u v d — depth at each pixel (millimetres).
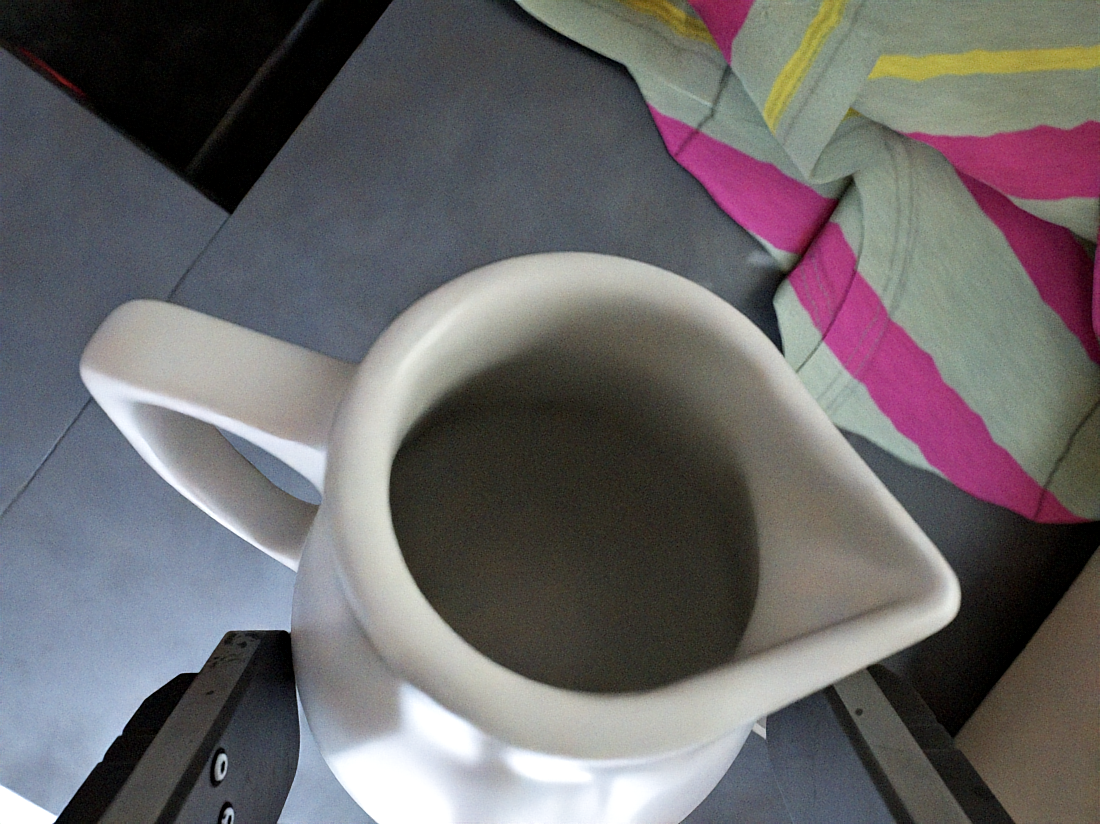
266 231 266
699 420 88
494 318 71
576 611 135
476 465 131
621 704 57
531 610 135
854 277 281
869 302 285
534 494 136
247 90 536
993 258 293
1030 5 262
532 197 278
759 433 74
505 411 117
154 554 269
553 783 67
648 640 130
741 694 59
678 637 126
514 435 128
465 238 276
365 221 271
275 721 98
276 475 272
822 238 279
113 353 68
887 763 77
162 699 93
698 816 303
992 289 295
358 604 57
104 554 266
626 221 283
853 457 69
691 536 125
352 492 60
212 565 271
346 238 270
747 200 285
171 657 272
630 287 72
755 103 271
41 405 260
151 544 268
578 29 272
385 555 58
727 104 279
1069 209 281
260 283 267
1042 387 306
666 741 56
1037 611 318
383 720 72
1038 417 307
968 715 317
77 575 266
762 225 286
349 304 272
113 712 270
